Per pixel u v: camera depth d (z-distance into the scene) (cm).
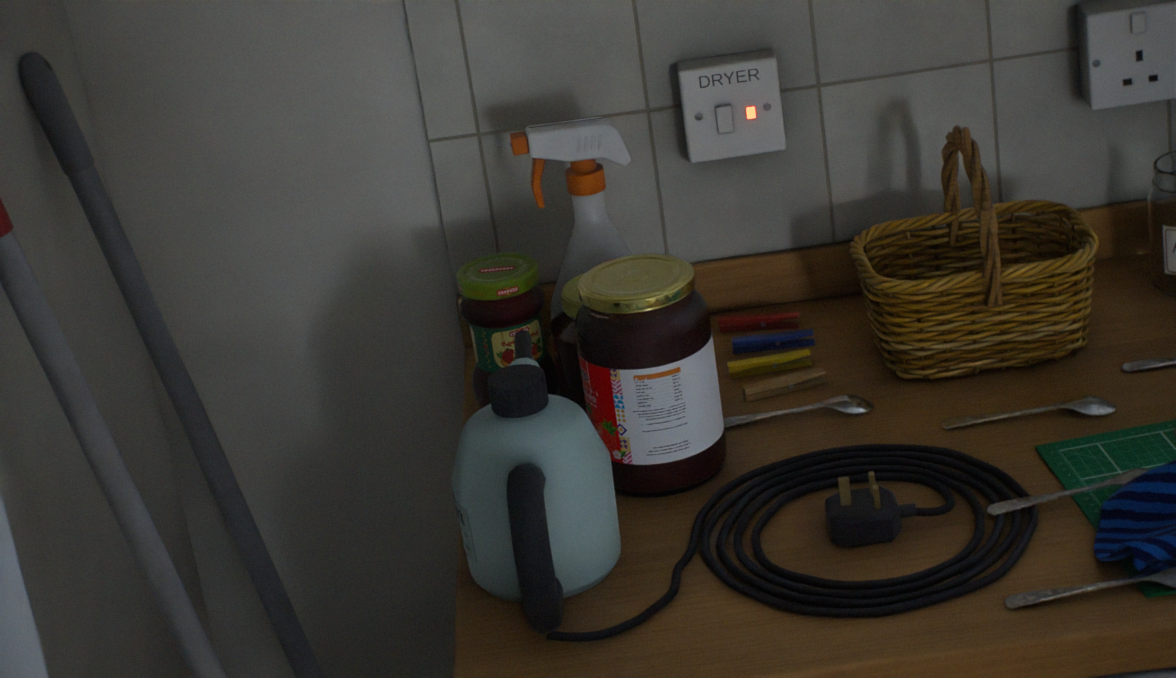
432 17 209.9
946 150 204.8
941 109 214.5
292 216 217.9
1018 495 182.2
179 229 218.2
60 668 178.1
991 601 169.7
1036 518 178.2
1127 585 169.2
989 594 170.6
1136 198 218.4
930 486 186.0
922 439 193.2
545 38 210.9
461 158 215.2
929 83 213.5
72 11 209.8
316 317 222.0
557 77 212.4
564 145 201.8
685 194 217.1
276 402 225.4
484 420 177.3
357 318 222.1
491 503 174.7
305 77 212.7
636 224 218.1
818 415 199.6
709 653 168.5
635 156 215.5
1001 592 170.6
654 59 211.9
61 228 196.8
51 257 192.2
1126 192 218.1
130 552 205.3
